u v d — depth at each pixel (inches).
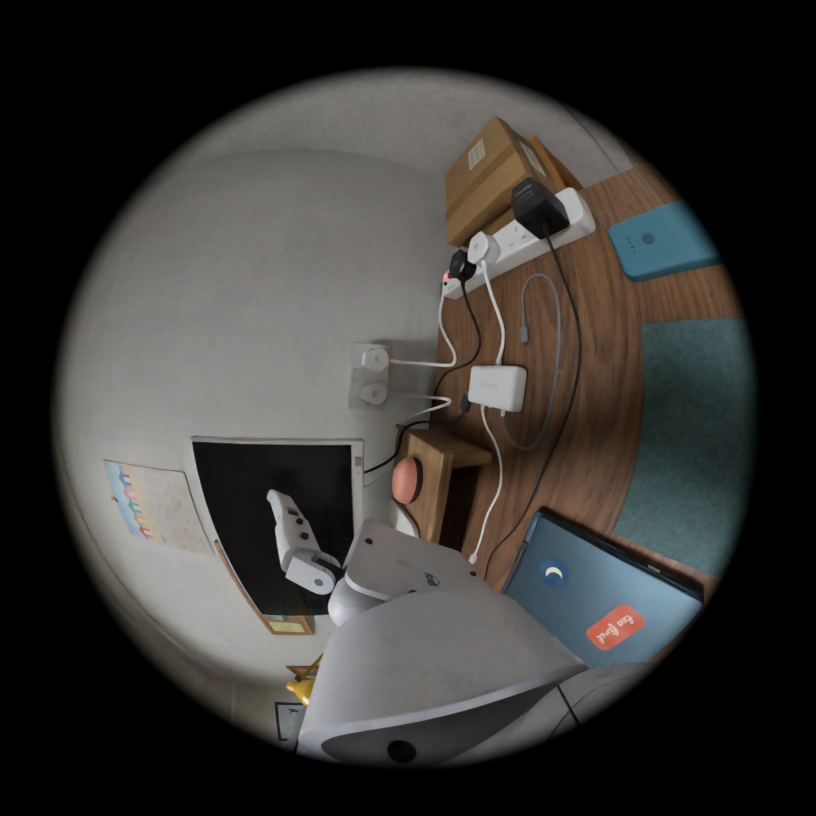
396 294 17.32
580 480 6.22
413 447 13.42
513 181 6.49
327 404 17.06
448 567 3.74
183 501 12.41
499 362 10.34
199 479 8.35
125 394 8.18
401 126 7.12
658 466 3.18
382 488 20.26
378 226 15.11
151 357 9.38
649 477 3.44
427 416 20.61
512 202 4.82
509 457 10.28
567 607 4.46
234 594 15.34
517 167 5.58
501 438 10.95
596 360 5.60
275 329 14.27
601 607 3.15
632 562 2.99
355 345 15.70
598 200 2.86
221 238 9.71
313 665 12.56
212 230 8.89
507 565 9.15
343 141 8.77
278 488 10.40
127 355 7.65
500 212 9.93
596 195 2.78
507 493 10.17
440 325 17.15
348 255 14.97
